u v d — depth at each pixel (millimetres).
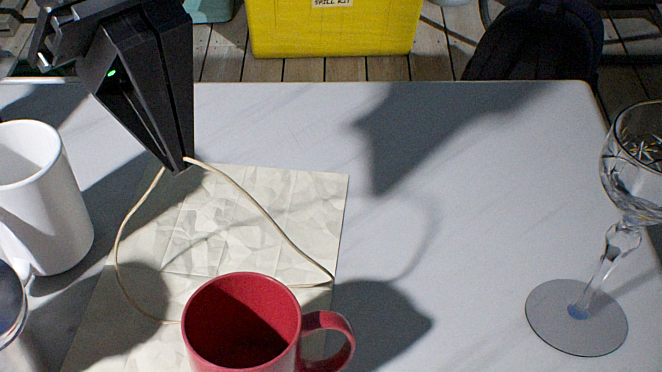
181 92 394
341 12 2082
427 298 537
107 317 549
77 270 585
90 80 402
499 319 519
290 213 609
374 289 547
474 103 692
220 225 606
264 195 627
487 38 1698
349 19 2101
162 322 539
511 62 1656
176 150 411
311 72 2187
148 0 364
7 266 454
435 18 2339
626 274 538
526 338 506
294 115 703
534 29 1599
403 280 550
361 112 697
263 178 642
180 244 595
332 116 697
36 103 752
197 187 641
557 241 564
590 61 1601
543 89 698
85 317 551
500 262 555
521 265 551
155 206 629
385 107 699
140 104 414
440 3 2380
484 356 499
